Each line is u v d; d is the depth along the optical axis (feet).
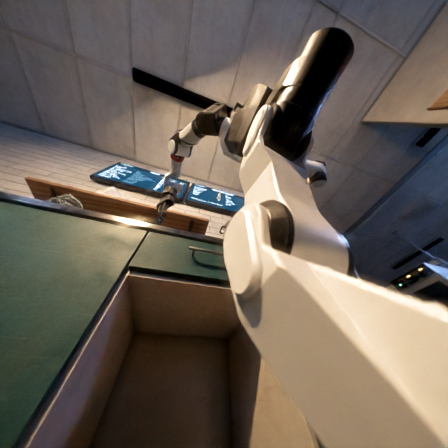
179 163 3.033
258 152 1.111
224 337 2.602
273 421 1.275
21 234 1.344
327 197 9.249
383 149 7.649
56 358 0.860
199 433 1.785
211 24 5.037
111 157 7.073
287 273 0.388
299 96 1.124
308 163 2.641
